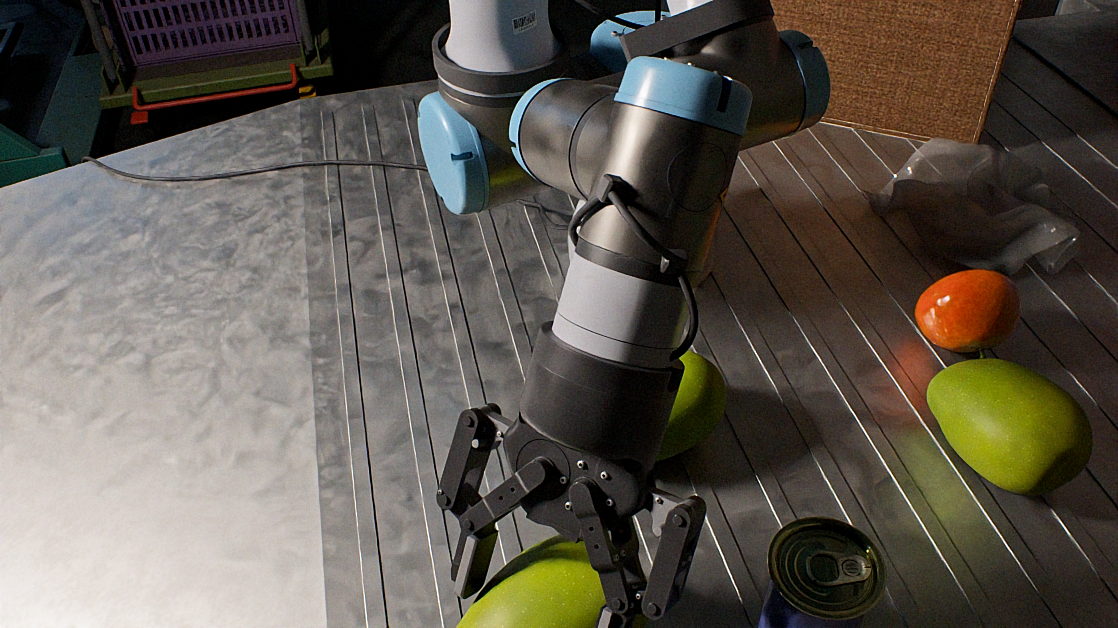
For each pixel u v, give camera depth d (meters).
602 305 0.426
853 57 0.904
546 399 0.438
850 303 0.753
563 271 0.795
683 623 0.547
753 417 0.667
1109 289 0.756
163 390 0.729
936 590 0.558
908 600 0.553
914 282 0.772
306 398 0.694
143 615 0.580
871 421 0.659
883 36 0.878
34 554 0.631
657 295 0.424
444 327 0.747
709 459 0.640
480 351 0.726
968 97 0.882
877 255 0.799
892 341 0.720
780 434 0.654
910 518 0.598
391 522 0.608
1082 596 0.550
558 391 0.434
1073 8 1.205
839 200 0.861
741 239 0.821
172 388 0.728
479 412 0.491
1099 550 0.572
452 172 0.629
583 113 0.461
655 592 0.444
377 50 2.866
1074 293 0.756
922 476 0.623
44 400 0.745
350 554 0.591
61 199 0.973
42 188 0.998
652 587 0.444
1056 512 0.595
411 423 0.671
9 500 0.672
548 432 0.438
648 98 0.410
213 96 2.291
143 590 0.594
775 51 0.522
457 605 0.560
